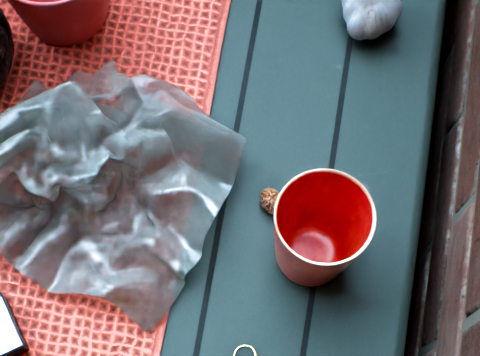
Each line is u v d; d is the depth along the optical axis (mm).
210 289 779
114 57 819
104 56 819
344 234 762
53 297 773
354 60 827
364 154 808
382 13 792
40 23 763
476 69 794
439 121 935
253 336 772
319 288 782
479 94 768
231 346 770
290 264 715
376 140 811
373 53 829
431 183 927
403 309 782
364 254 789
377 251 790
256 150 806
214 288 780
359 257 789
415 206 800
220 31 827
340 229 765
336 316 778
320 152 807
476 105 773
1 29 742
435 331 796
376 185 802
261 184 800
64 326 768
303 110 815
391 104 819
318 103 817
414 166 807
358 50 829
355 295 782
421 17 837
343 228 758
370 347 773
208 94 814
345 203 727
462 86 841
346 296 781
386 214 797
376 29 799
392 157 808
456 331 714
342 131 812
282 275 784
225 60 824
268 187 800
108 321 769
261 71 822
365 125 814
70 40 803
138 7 830
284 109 815
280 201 690
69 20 758
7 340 747
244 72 821
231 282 782
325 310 778
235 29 830
